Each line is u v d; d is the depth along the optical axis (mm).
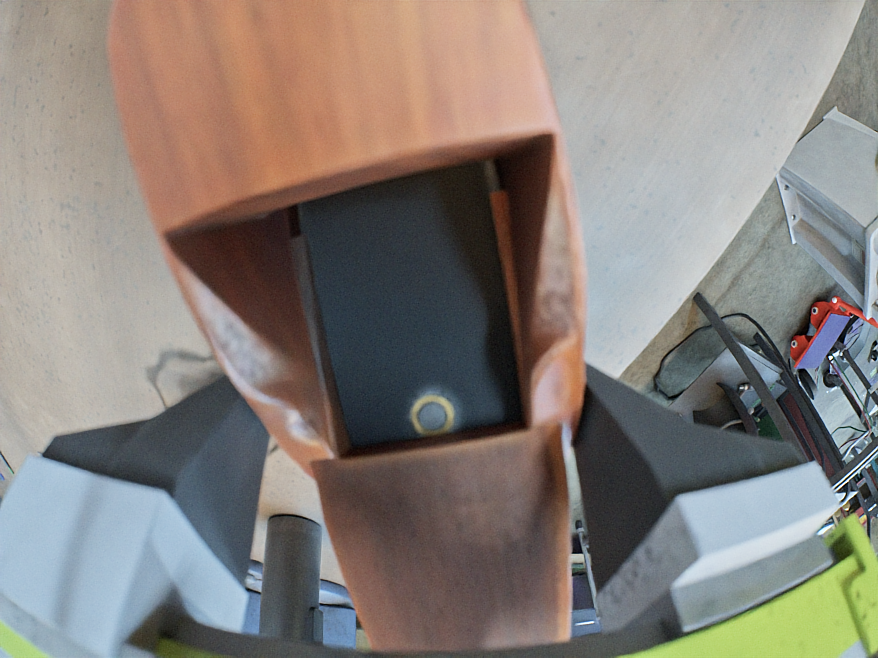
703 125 111
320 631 224
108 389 181
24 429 211
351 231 107
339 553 91
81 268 130
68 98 83
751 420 1170
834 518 4331
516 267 93
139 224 123
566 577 85
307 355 95
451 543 88
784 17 76
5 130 80
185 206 51
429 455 92
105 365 169
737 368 1290
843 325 1339
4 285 127
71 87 81
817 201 856
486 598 86
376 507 91
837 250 958
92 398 186
